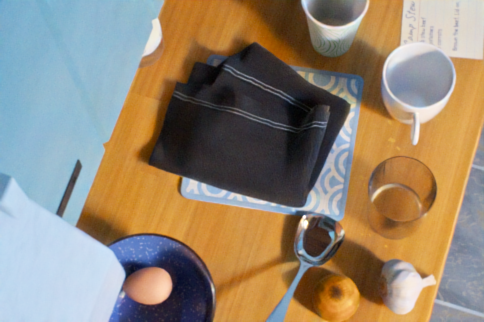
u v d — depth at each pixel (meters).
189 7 1.410
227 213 1.317
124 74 0.863
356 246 1.302
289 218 1.314
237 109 1.318
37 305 0.474
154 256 1.278
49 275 0.478
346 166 1.332
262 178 1.295
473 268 2.226
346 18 1.383
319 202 1.317
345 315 1.256
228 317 1.275
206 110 1.328
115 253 1.260
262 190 1.295
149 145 1.348
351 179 1.330
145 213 1.319
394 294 1.236
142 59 1.357
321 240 1.303
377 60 1.382
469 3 1.406
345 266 1.294
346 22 1.390
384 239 1.304
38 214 0.469
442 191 1.324
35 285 0.472
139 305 1.278
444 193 1.323
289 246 1.303
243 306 1.279
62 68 0.713
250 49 1.371
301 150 1.300
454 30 1.394
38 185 0.734
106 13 0.771
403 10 1.404
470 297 2.206
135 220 1.316
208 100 1.338
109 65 0.815
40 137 0.710
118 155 1.344
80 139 0.798
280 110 1.334
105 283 0.515
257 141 1.314
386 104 1.286
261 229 1.310
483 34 1.391
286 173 1.293
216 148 1.308
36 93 0.678
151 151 1.345
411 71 1.334
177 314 1.274
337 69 1.379
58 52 0.696
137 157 1.343
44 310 0.478
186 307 1.273
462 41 1.388
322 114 1.308
